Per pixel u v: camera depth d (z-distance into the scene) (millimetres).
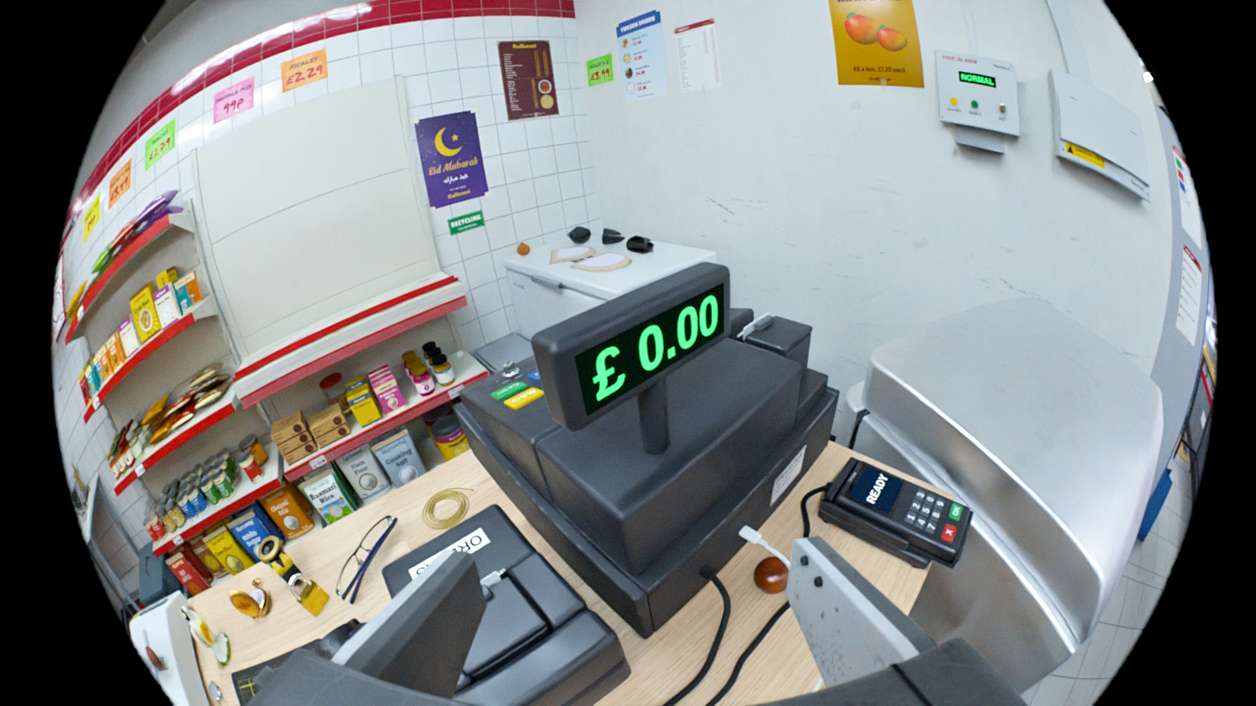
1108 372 384
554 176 1944
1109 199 452
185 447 922
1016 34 468
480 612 88
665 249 1668
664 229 1901
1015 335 562
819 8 910
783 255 1479
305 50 913
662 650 309
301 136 1056
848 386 1473
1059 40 324
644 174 1841
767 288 1600
